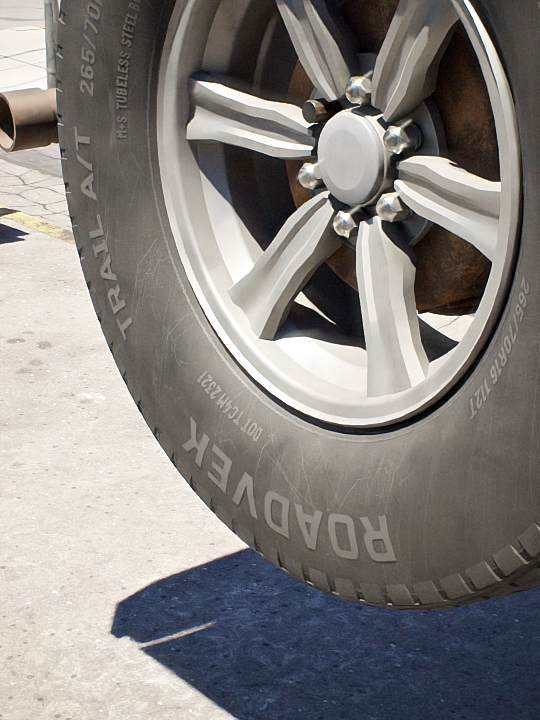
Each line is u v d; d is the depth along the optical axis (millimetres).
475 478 1072
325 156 1224
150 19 1306
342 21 1203
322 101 1231
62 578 2884
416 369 1177
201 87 1314
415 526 1134
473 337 1087
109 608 2774
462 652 2637
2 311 4498
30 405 3758
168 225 1368
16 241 5276
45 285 4763
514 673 2572
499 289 1050
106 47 1340
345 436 1224
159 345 1373
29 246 5213
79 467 3392
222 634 2688
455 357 1107
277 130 1271
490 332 1072
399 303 1188
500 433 1043
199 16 1283
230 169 1360
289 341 1316
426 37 1091
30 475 3347
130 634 2684
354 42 1205
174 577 2893
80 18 1359
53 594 2823
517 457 1033
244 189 1370
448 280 1198
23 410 3725
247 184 1372
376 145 1179
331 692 2509
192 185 1353
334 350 1299
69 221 5558
